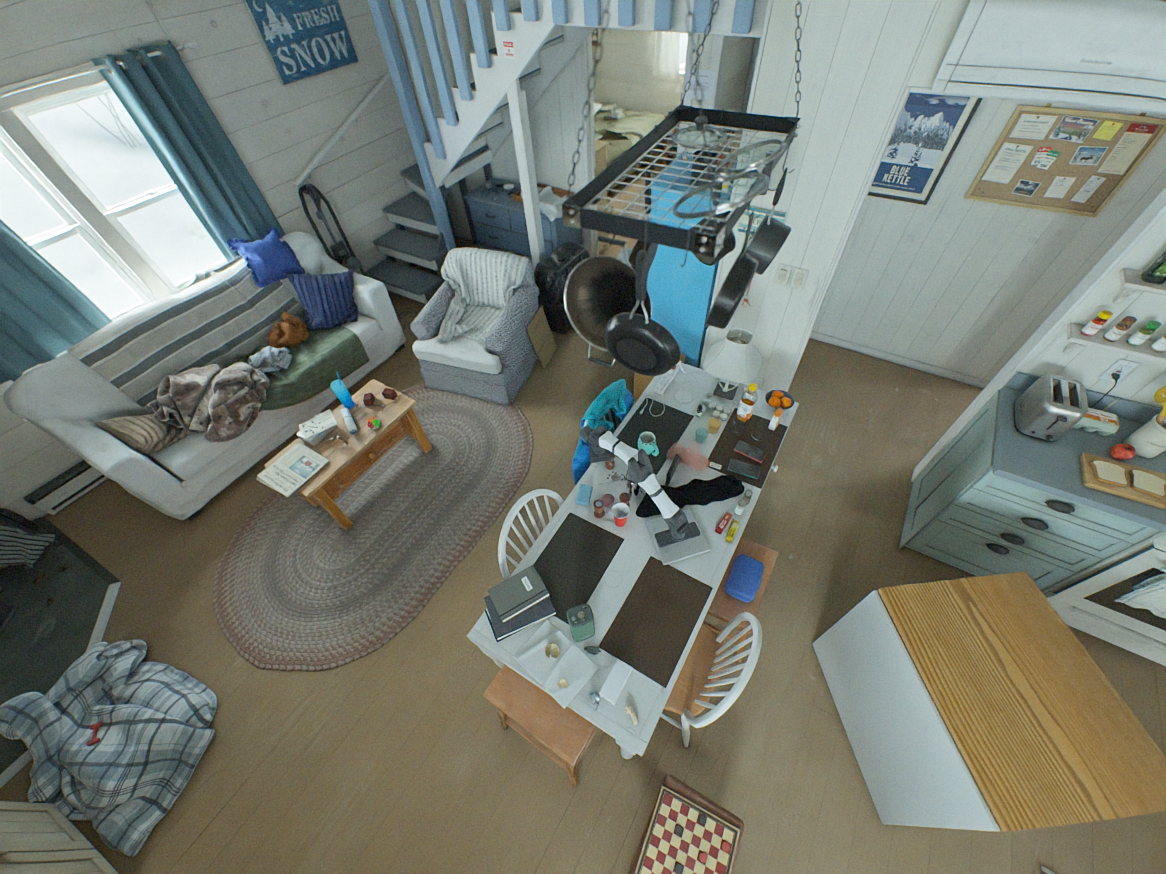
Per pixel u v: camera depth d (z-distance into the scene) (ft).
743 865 6.489
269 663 8.482
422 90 11.124
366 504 10.522
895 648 5.915
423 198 16.238
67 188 9.202
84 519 10.716
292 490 8.799
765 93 6.745
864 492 10.065
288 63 11.402
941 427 11.051
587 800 7.024
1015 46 4.882
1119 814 4.694
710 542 6.873
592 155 13.038
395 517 10.274
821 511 9.839
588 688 5.749
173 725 7.505
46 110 8.877
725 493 7.287
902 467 10.410
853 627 6.828
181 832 7.076
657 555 6.793
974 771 4.966
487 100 10.563
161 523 10.532
